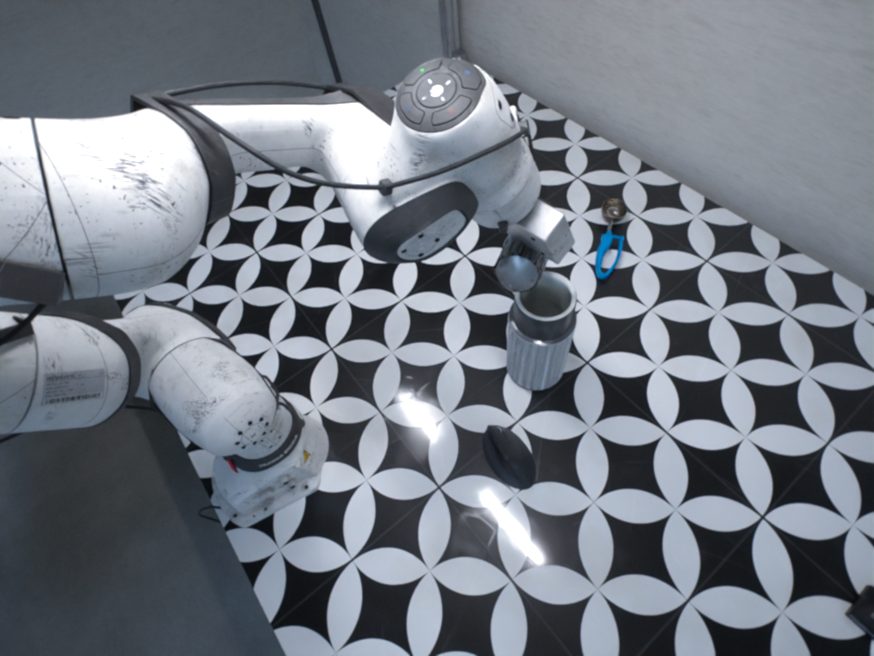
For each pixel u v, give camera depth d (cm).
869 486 72.8
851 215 90.6
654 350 89.3
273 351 99.1
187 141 31.2
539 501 77.6
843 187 88.8
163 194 28.0
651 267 99.3
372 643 69.7
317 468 82.9
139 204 27.0
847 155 85.0
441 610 71.0
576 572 71.6
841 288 91.6
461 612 70.5
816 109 84.6
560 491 78.0
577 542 73.7
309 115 41.1
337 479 83.3
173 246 29.7
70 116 200.0
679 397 84.0
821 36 77.5
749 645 64.3
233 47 224.1
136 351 47.9
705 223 103.8
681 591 68.6
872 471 73.9
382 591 73.2
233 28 218.9
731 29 87.6
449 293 101.8
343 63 227.0
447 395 89.4
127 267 28.2
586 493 77.4
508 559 73.6
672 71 101.8
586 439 82.0
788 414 80.1
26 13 171.0
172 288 111.9
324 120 41.9
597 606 68.9
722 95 96.5
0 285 24.0
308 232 116.4
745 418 80.7
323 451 84.8
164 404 52.8
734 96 94.7
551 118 128.9
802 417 79.6
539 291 75.8
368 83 219.2
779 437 78.4
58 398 40.6
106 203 25.9
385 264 108.1
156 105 32.2
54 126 25.8
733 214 104.3
